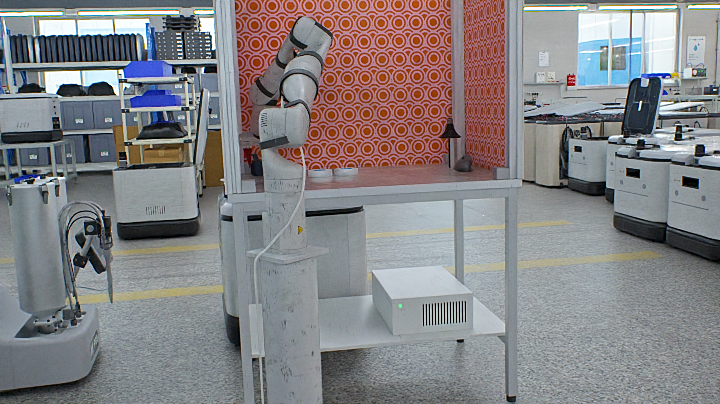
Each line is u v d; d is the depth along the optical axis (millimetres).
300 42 1798
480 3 2315
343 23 2477
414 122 2572
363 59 2507
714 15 14392
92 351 2527
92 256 2844
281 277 1514
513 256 2080
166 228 4998
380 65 2520
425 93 2562
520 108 2005
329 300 2548
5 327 2409
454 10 2494
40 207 2314
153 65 6118
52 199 2357
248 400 2013
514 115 2014
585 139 6474
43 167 9774
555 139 6883
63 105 9680
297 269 1517
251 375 2003
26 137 8062
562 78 13988
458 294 2160
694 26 14346
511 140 2015
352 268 2720
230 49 1850
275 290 1523
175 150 6335
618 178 4636
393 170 2400
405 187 1984
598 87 14265
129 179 4902
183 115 10020
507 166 2051
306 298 1538
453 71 2538
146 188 4934
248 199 1917
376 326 2237
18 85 12171
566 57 13938
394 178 2156
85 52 9725
